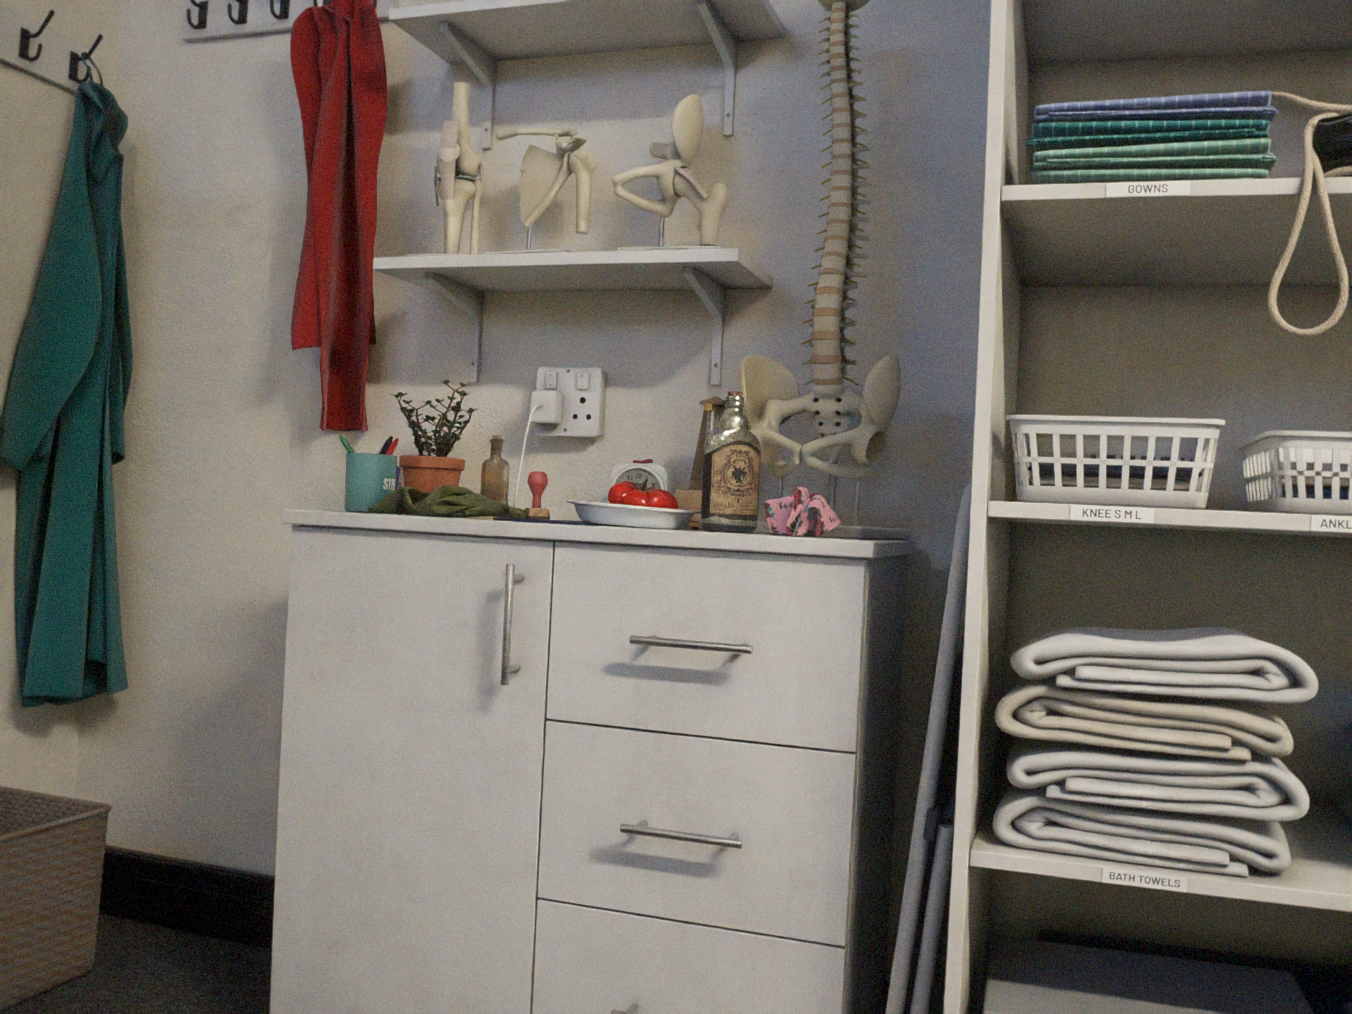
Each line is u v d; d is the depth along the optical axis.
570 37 2.107
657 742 1.660
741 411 1.717
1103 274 1.765
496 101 2.236
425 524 1.770
